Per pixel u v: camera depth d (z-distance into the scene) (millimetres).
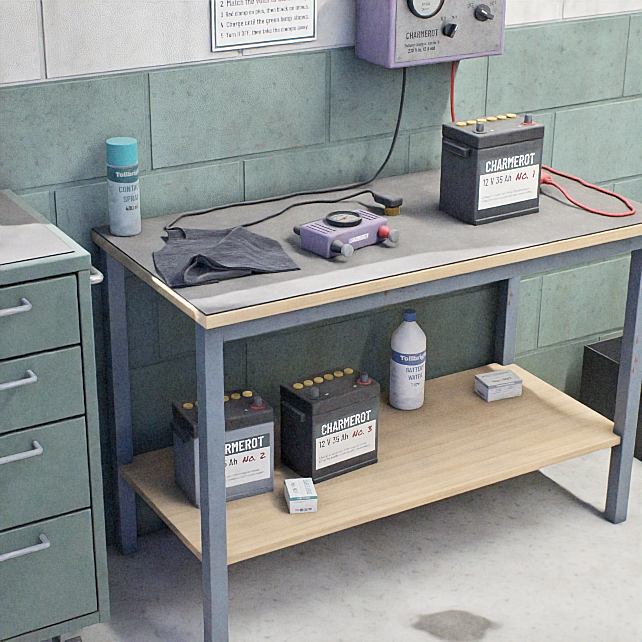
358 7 3142
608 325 3950
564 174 3375
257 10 3029
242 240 2873
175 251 2862
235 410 3009
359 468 3184
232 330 2652
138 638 2984
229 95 3073
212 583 2835
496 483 3611
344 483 3124
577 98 3597
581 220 3081
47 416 2582
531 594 3149
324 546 3326
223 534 2805
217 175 3128
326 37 3150
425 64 3316
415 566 3250
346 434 3130
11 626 2701
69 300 2523
